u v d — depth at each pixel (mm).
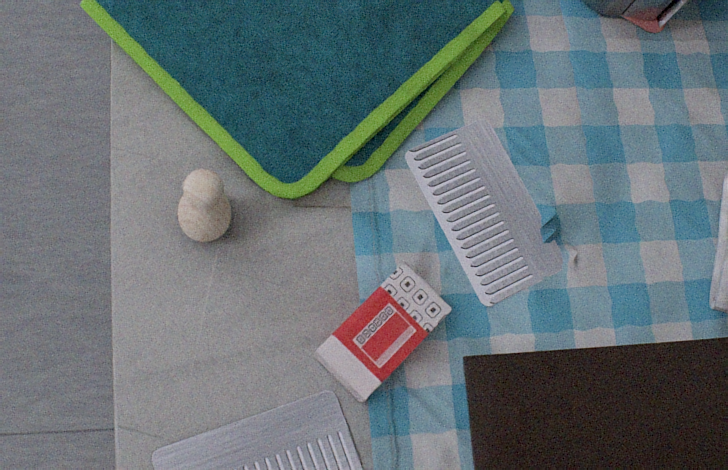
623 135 482
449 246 449
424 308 422
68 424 1199
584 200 467
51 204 1280
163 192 436
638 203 472
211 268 430
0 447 1176
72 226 1276
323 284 436
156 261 426
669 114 491
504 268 449
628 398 433
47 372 1214
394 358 413
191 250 430
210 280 428
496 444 417
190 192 381
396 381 426
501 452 416
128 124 443
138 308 419
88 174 1301
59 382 1213
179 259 428
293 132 438
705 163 485
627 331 451
